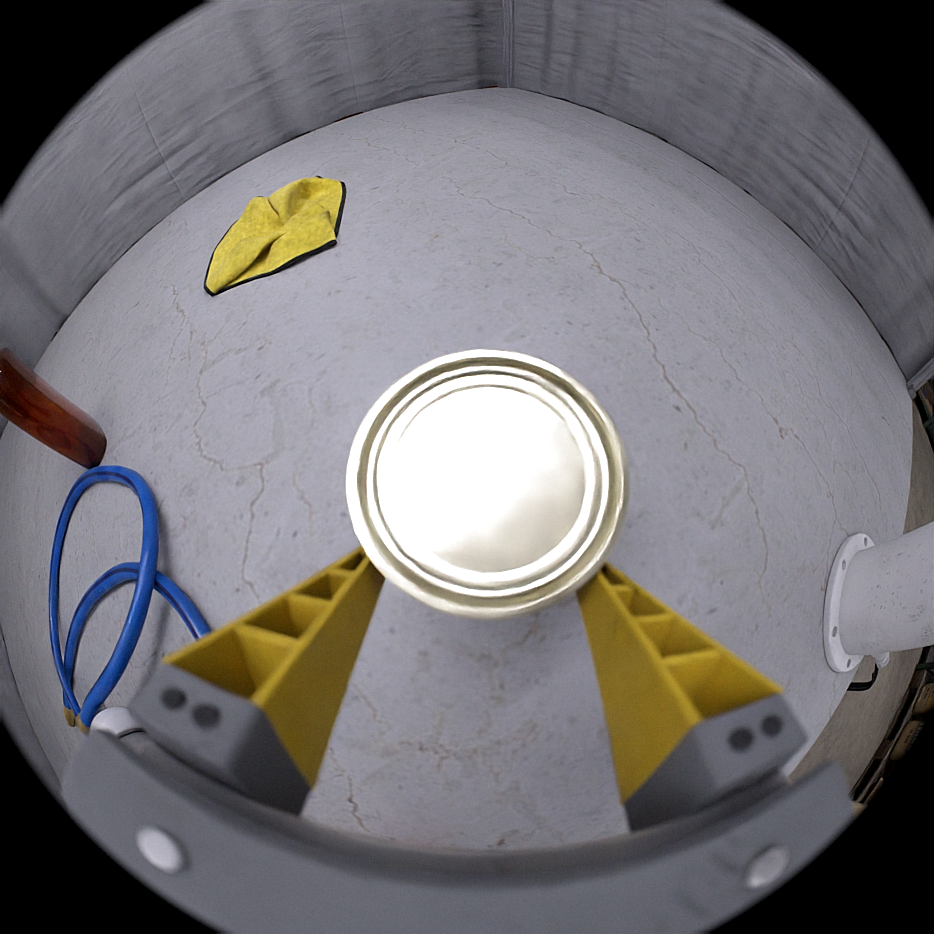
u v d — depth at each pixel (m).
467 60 0.452
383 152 0.376
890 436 0.205
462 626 0.183
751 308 0.258
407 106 0.489
